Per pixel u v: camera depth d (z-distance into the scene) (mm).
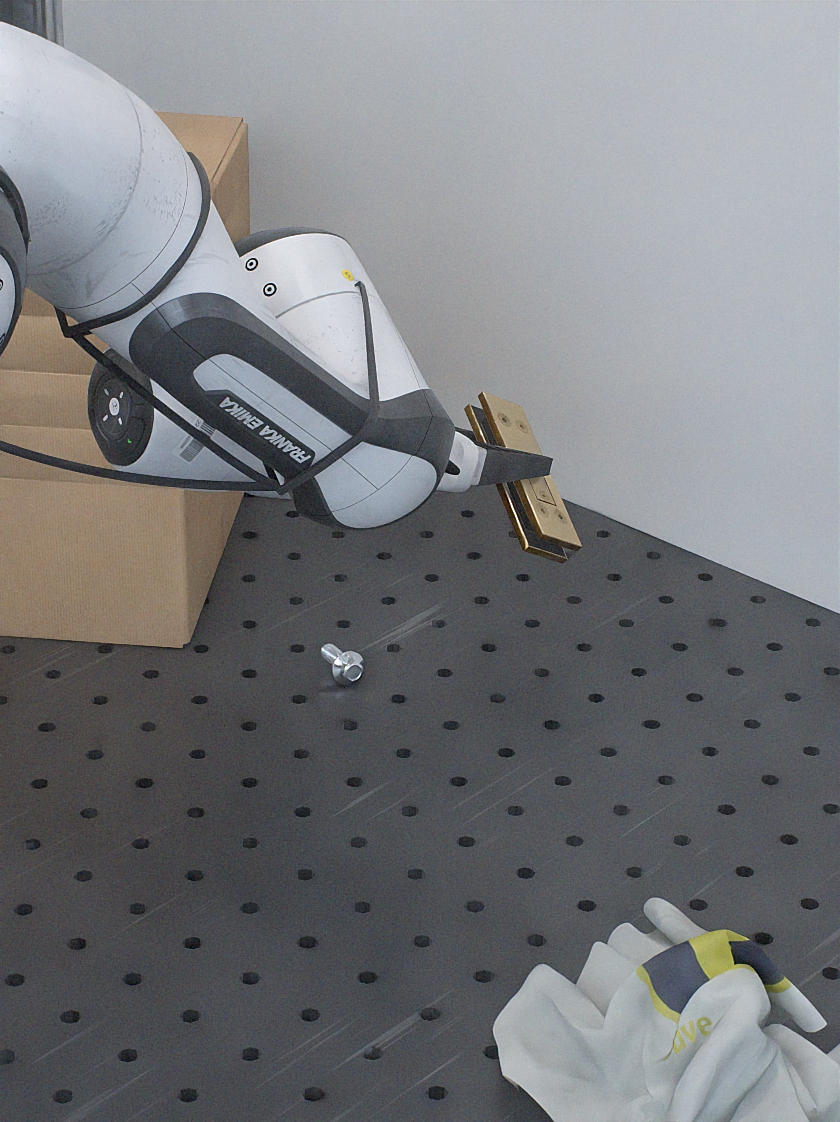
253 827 1712
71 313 1282
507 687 1872
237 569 2021
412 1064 1503
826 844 1704
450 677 1884
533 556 2047
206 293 1272
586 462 2101
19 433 1841
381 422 1387
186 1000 1552
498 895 1650
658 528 2072
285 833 1707
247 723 1827
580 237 2018
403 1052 1512
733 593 1999
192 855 1683
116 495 1856
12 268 1113
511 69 2005
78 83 1197
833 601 1973
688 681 1883
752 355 1942
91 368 1809
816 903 1650
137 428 1453
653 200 1954
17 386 1822
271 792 1749
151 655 1905
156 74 2296
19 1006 1544
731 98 1870
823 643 1934
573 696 1863
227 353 1290
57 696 1853
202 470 1488
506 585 2005
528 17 1975
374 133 2134
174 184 1256
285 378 1322
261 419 1339
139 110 1244
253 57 2202
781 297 1903
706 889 1658
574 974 1579
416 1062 1504
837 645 1932
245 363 1304
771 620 1963
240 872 1667
